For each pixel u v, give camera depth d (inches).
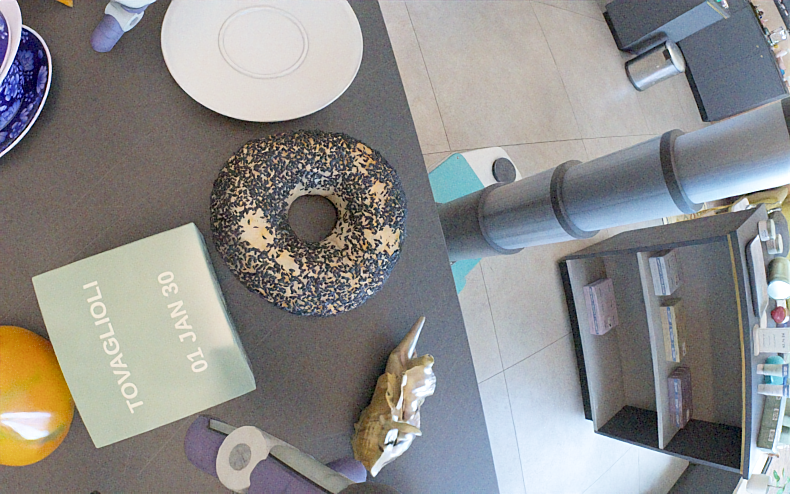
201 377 5.78
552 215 22.88
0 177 6.06
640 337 55.00
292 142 7.81
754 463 30.24
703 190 14.56
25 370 4.74
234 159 7.50
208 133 8.38
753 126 11.67
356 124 10.04
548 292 58.83
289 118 8.49
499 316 53.87
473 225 30.14
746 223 34.02
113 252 5.52
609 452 60.51
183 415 5.51
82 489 5.65
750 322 31.05
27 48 6.18
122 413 5.07
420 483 8.96
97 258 5.38
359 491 2.37
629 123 80.55
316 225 9.13
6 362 4.50
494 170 46.22
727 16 66.61
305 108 8.74
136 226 7.37
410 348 8.79
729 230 34.59
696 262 44.58
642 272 44.72
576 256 55.21
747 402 30.57
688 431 43.21
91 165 7.09
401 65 54.41
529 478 51.61
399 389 8.23
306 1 9.54
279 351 8.23
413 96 54.23
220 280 7.98
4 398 4.12
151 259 5.78
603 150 72.82
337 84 9.22
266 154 7.54
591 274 58.64
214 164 8.34
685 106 102.40
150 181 7.65
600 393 55.77
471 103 58.73
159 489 6.42
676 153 15.42
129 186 7.42
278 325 8.34
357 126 10.04
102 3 7.55
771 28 81.62
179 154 8.02
